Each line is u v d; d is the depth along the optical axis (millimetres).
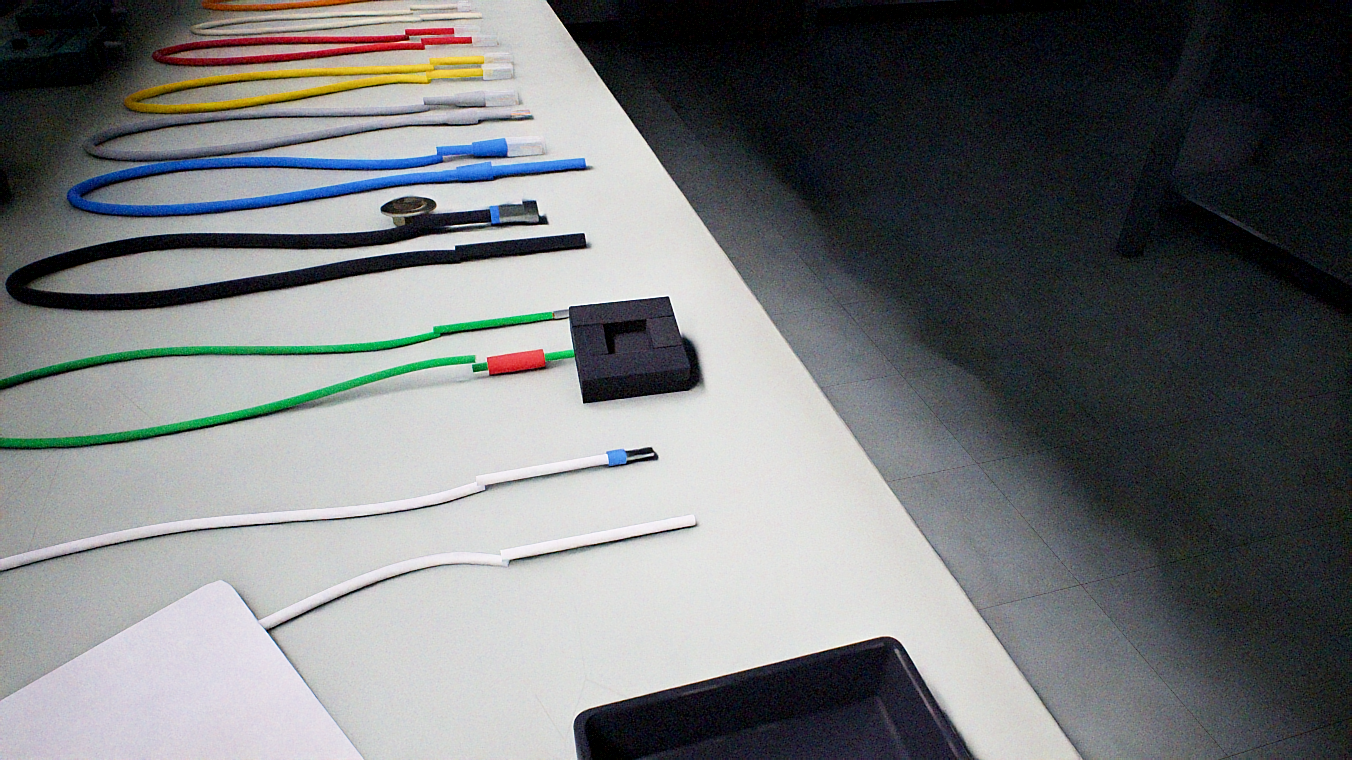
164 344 348
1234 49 3968
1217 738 1125
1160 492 1510
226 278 393
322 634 232
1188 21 4415
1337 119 3165
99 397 318
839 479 284
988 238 2333
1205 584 1339
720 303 378
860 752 202
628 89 3407
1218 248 2293
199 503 273
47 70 620
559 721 211
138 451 293
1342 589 1332
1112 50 3939
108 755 201
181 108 577
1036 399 1733
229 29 769
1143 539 1417
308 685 219
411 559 250
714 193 2570
